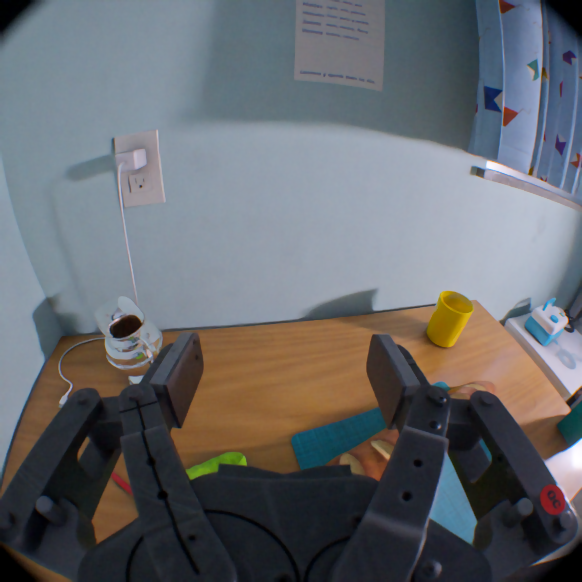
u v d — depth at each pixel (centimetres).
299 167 38.3
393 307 59.2
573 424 23.8
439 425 5.9
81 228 36.0
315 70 29.7
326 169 39.1
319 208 42.8
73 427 5.2
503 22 14.9
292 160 37.5
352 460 25.8
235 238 43.2
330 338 48.7
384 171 40.6
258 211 41.3
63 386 34.1
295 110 33.1
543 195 45.6
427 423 6.1
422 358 44.4
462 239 51.6
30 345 34.4
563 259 66.1
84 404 6.1
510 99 21.3
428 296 59.6
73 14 15.1
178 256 43.0
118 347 31.8
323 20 24.9
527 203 48.9
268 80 29.9
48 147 26.8
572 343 59.3
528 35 14.1
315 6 23.4
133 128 29.8
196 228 40.9
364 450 26.8
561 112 22.3
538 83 18.5
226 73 28.3
